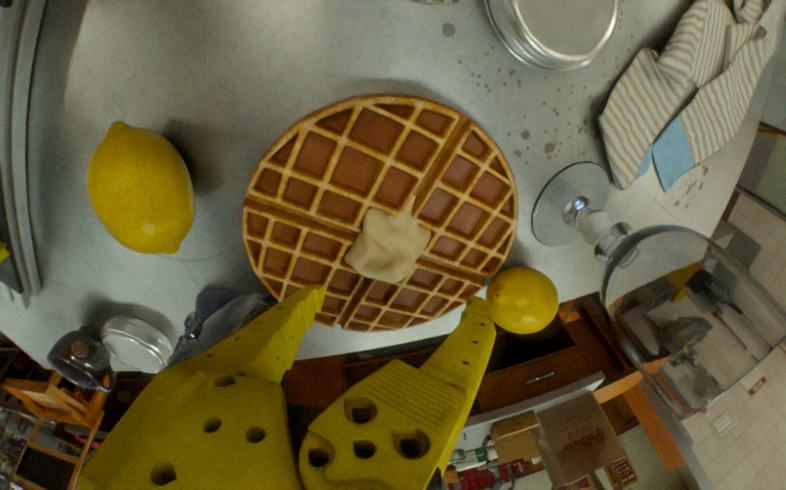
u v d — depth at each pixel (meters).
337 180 0.143
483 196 0.162
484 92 0.136
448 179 0.152
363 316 0.209
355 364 1.343
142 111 0.110
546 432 0.997
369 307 0.206
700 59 0.122
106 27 0.079
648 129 0.153
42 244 0.135
